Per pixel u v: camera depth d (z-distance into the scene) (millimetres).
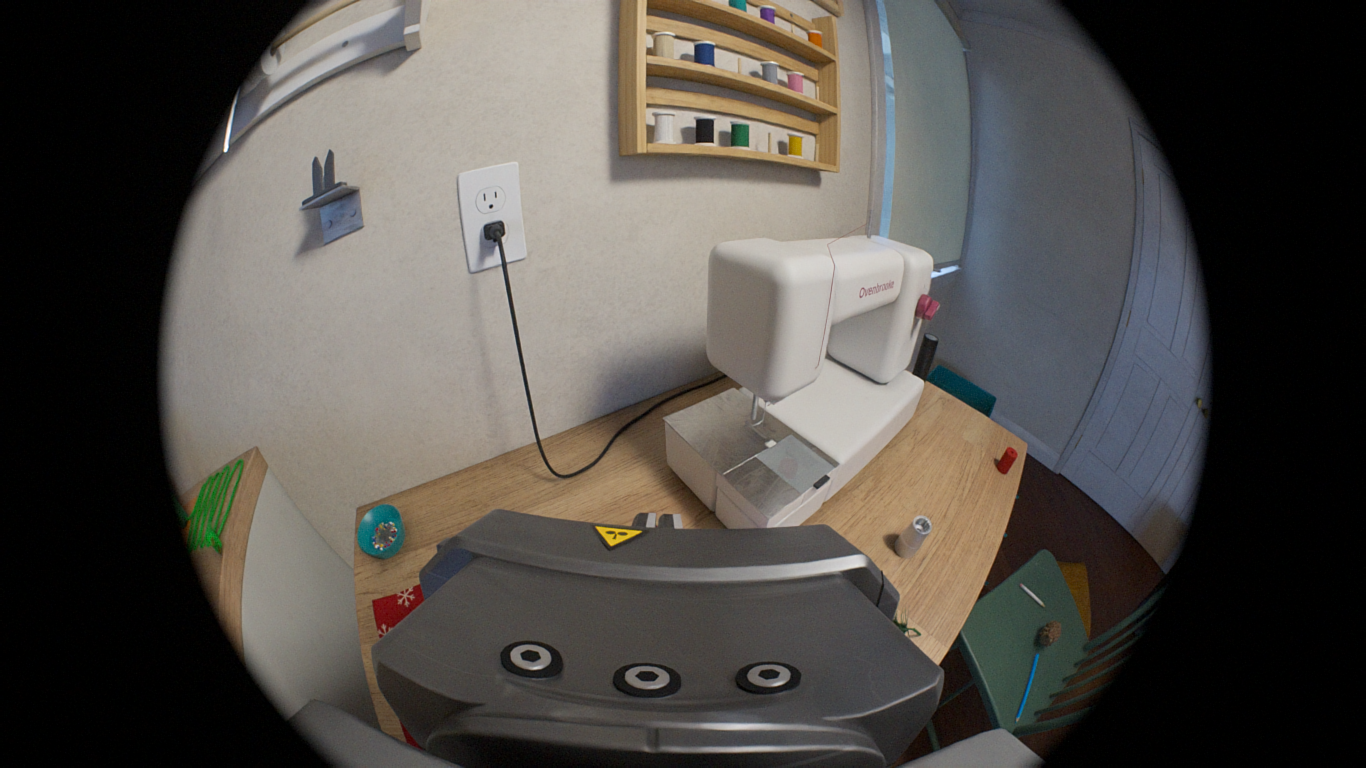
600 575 59
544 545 64
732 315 290
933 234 969
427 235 283
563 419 494
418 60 167
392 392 321
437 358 347
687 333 560
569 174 348
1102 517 684
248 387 159
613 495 400
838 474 346
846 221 678
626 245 434
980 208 1212
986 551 273
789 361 272
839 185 615
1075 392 950
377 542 277
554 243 378
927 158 756
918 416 508
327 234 196
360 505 325
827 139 502
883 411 398
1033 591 365
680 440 378
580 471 424
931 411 517
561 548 64
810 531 80
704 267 521
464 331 356
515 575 53
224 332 109
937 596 247
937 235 1000
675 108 372
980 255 1319
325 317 231
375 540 282
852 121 554
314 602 175
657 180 413
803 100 410
